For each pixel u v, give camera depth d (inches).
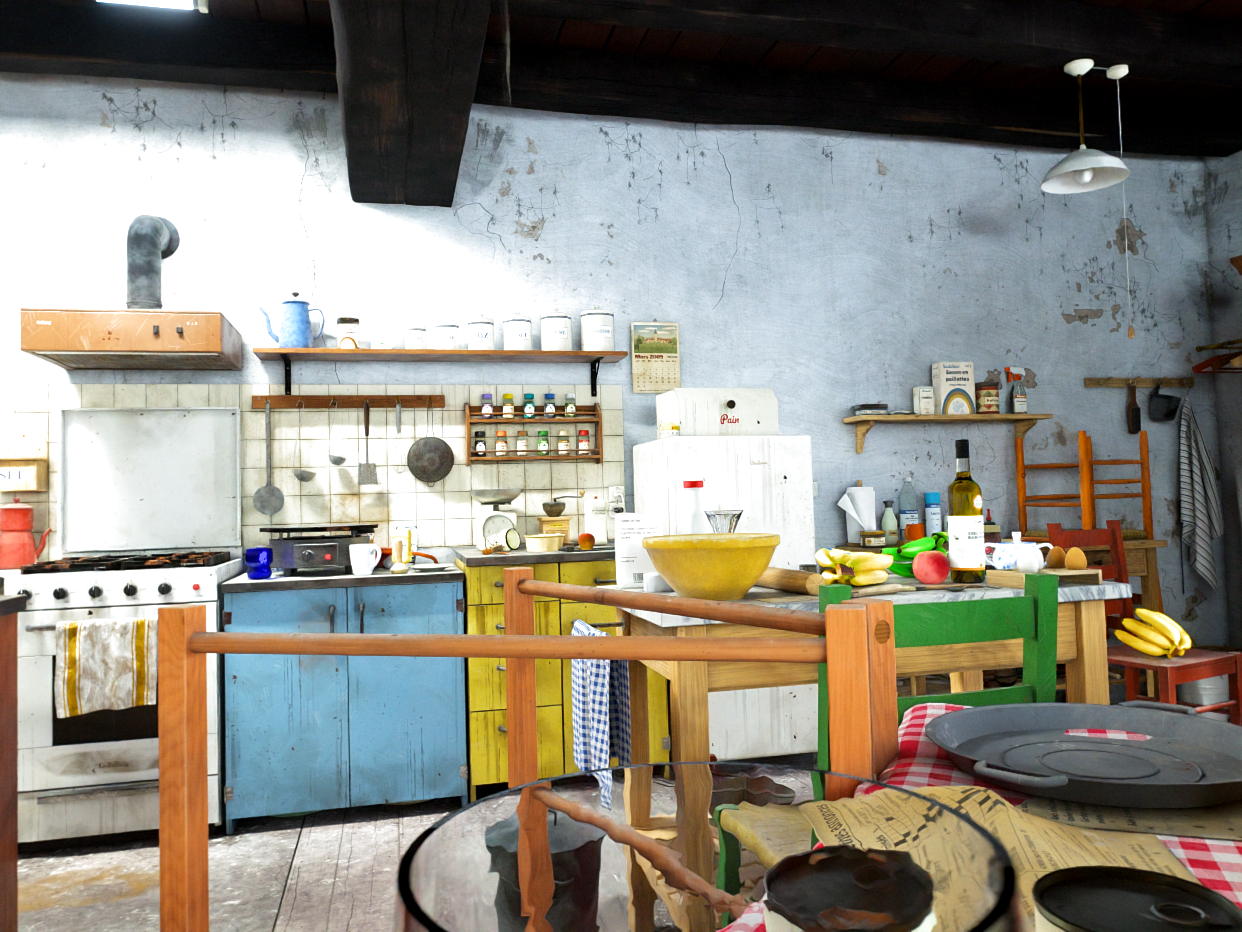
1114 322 180.04
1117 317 180.26
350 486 144.80
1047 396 175.63
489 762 126.13
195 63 132.40
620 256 157.13
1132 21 137.74
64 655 111.81
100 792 113.17
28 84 136.95
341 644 41.03
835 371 165.58
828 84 156.11
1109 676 154.42
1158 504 180.48
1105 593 78.41
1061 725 40.48
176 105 141.74
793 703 134.96
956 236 172.80
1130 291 181.26
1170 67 141.15
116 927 93.07
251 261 143.07
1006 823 21.94
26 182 136.36
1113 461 153.94
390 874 104.54
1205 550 175.67
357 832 118.37
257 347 135.12
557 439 152.90
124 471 135.25
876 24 126.80
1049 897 14.77
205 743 43.78
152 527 135.51
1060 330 177.04
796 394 163.51
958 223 173.00
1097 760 35.81
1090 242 179.94
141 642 113.89
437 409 148.54
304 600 121.54
